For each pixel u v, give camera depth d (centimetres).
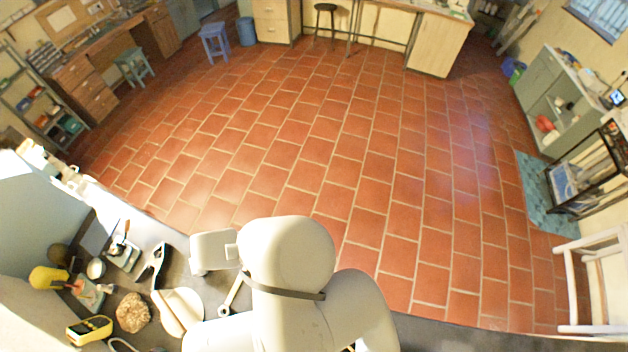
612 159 88.7
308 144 180.4
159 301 43.6
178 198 154.0
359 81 227.7
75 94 156.2
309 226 17.5
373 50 267.7
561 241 131.5
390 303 118.6
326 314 16.8
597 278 101.6
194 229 141.6
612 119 89.9
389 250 135.7
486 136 190.5
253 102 208.5
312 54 257.9
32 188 41.1
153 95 222.6
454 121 199.5
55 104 156.8
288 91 217.3
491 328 105.4
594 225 120.6
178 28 264.9
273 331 14.7
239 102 209.0
